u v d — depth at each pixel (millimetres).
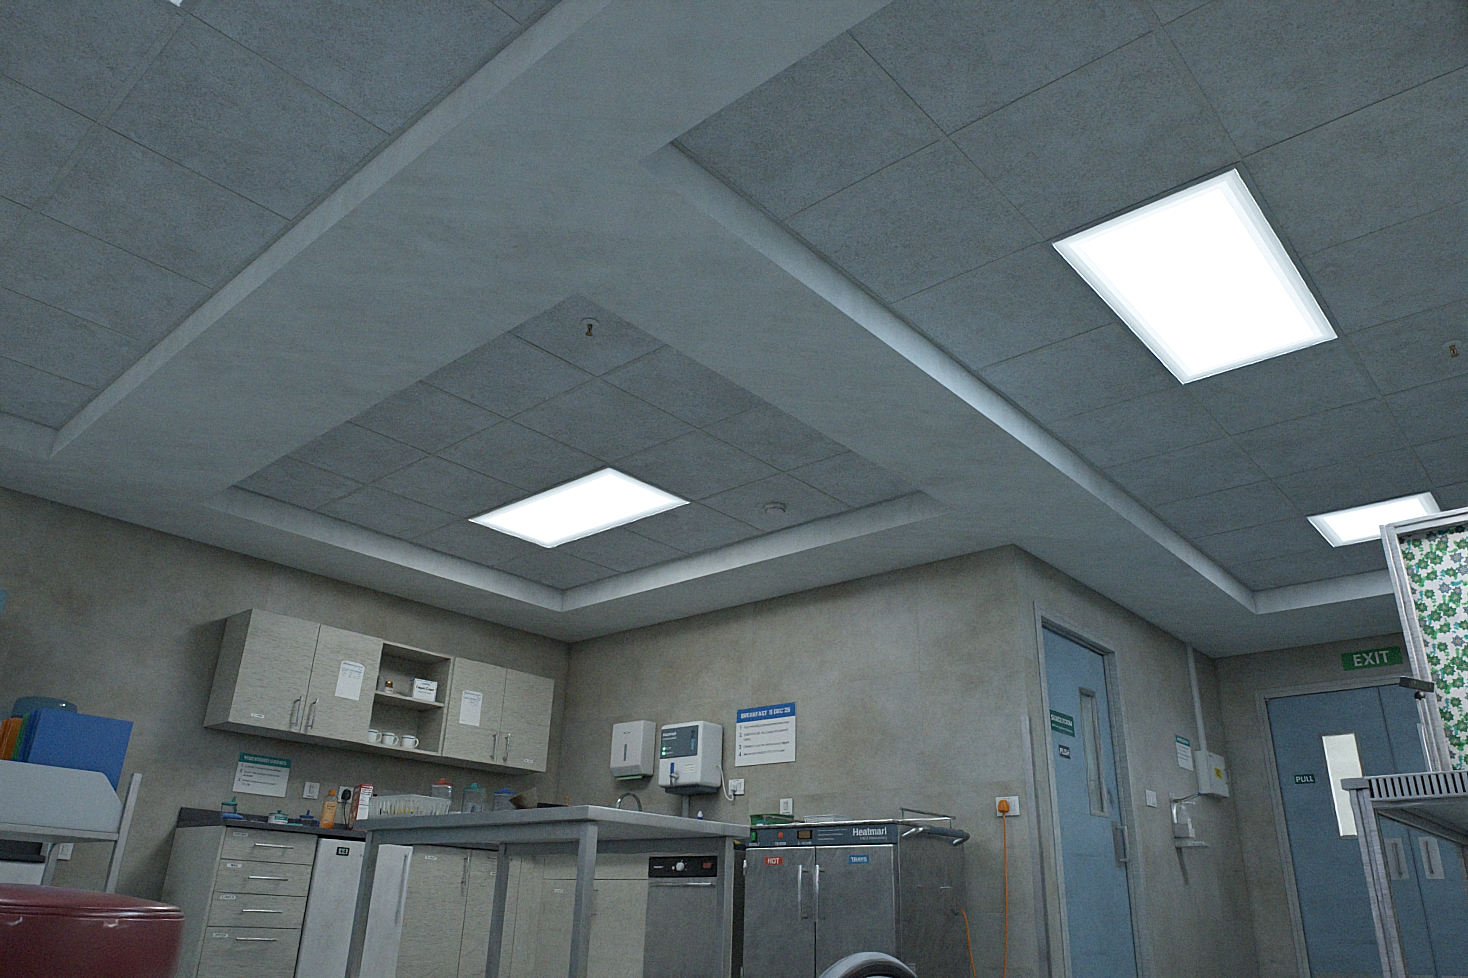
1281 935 6537
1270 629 6655
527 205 2881
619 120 2561
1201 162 2843
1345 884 6399
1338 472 4721
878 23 2442
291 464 5008
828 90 2647
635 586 6325
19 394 4389
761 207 3089
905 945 4295
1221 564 5947
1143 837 5641
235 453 4534
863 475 4922
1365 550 5669
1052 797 4901
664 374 4066
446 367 4065
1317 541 5562
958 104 2677
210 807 5365
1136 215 3064
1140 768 5850
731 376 3757
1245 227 3096
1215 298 3451
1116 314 3557
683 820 3325
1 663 4811
